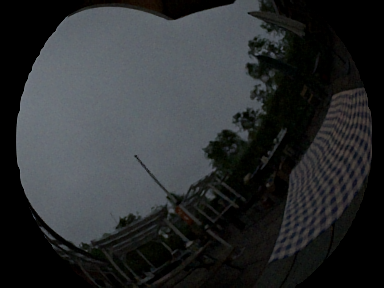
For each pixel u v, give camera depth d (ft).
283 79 11.770
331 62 5.774
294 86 10.996
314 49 7.415
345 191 0.471
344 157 0.740
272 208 7.984
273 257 0.878
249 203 10.235
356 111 0.541
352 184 0.385
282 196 7.754
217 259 4.820
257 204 13.264
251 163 16.748
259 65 63.405
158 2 1.951
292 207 1.497
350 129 0.714
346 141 0.782
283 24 4.122
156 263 37.614
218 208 22.464
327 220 0.526
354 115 0.610
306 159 2.170
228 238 11.956
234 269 4.504
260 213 9.747
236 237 9.946
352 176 0.437
